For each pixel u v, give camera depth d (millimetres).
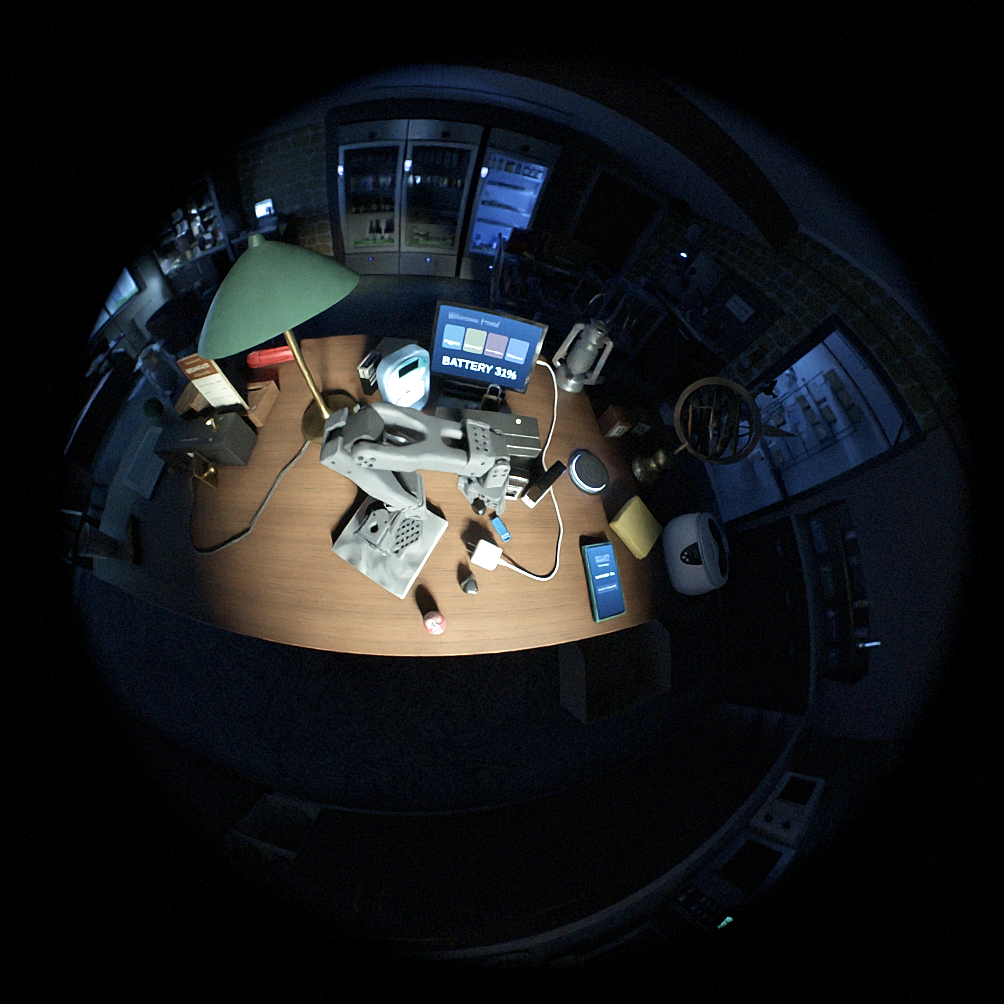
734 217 796
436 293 2119
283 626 268
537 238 1001
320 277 149
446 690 1006
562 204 1761
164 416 225
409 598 358
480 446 227
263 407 341
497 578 411
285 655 790
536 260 1064
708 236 1409
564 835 498
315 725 704
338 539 336
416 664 1014
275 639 254
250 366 358
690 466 2215
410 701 931
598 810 627
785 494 3349
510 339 448
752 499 2596
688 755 844
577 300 3039
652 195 1375
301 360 257
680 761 819
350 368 468
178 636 474
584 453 565
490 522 443
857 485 754
